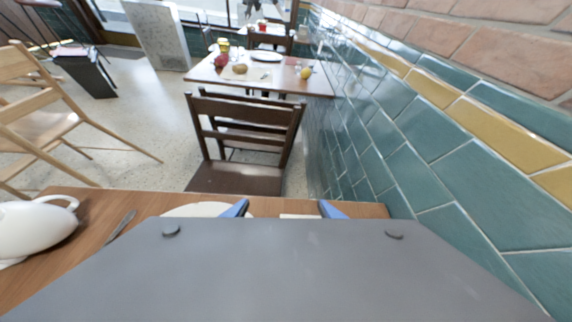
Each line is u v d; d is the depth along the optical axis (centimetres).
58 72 213.8
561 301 19.2
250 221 7.8
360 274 5.1
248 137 72.1
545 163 21.6
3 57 54.4
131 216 36.5
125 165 127.8
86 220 35.1
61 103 170.7
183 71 264.3
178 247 6.1
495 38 28.3
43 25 227.4
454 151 32.1
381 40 60.2
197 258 5.6
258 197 44.0
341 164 79.3
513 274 23.1
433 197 35.0
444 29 37.5
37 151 67.1
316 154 120.6
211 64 108.0
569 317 18.6
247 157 149.8
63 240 32.2
